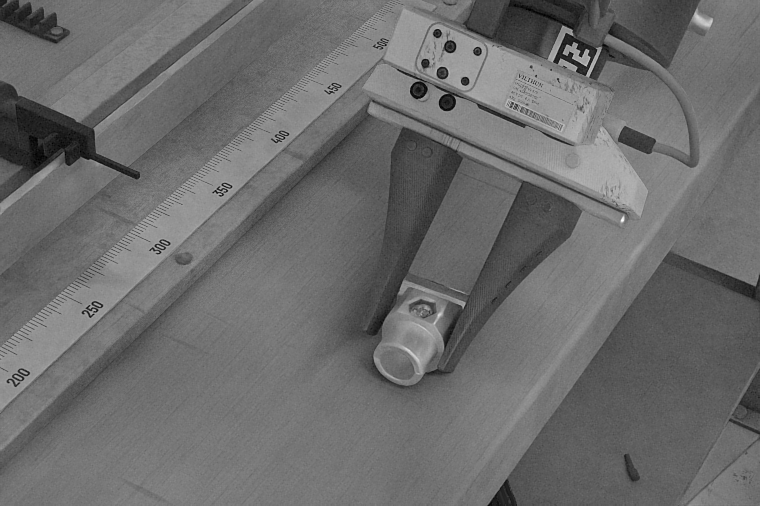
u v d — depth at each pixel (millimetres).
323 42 888
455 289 733
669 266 1869
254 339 733
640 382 1728
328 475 676
